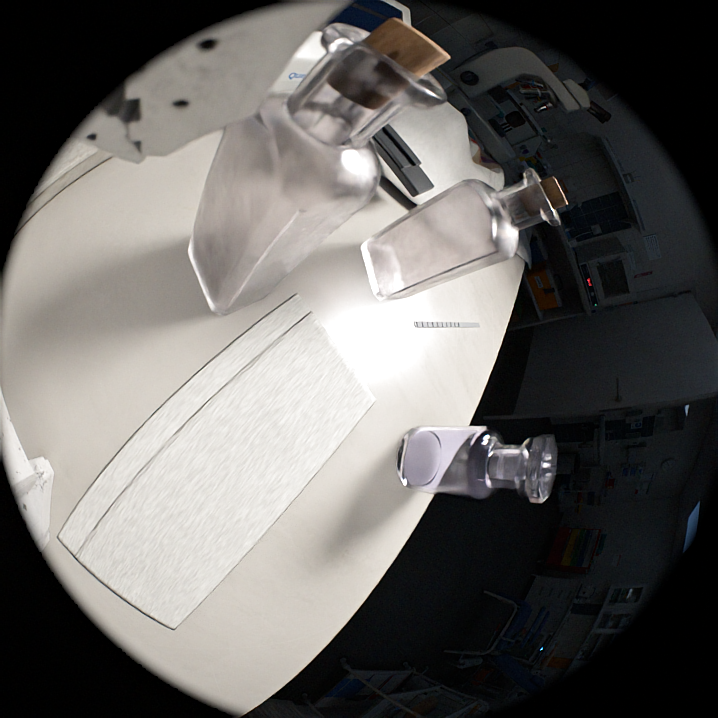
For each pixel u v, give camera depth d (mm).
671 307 1113
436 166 245
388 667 1120
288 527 137
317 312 168
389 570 1263
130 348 100
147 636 59
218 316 131
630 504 2638
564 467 2882
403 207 238
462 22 209
